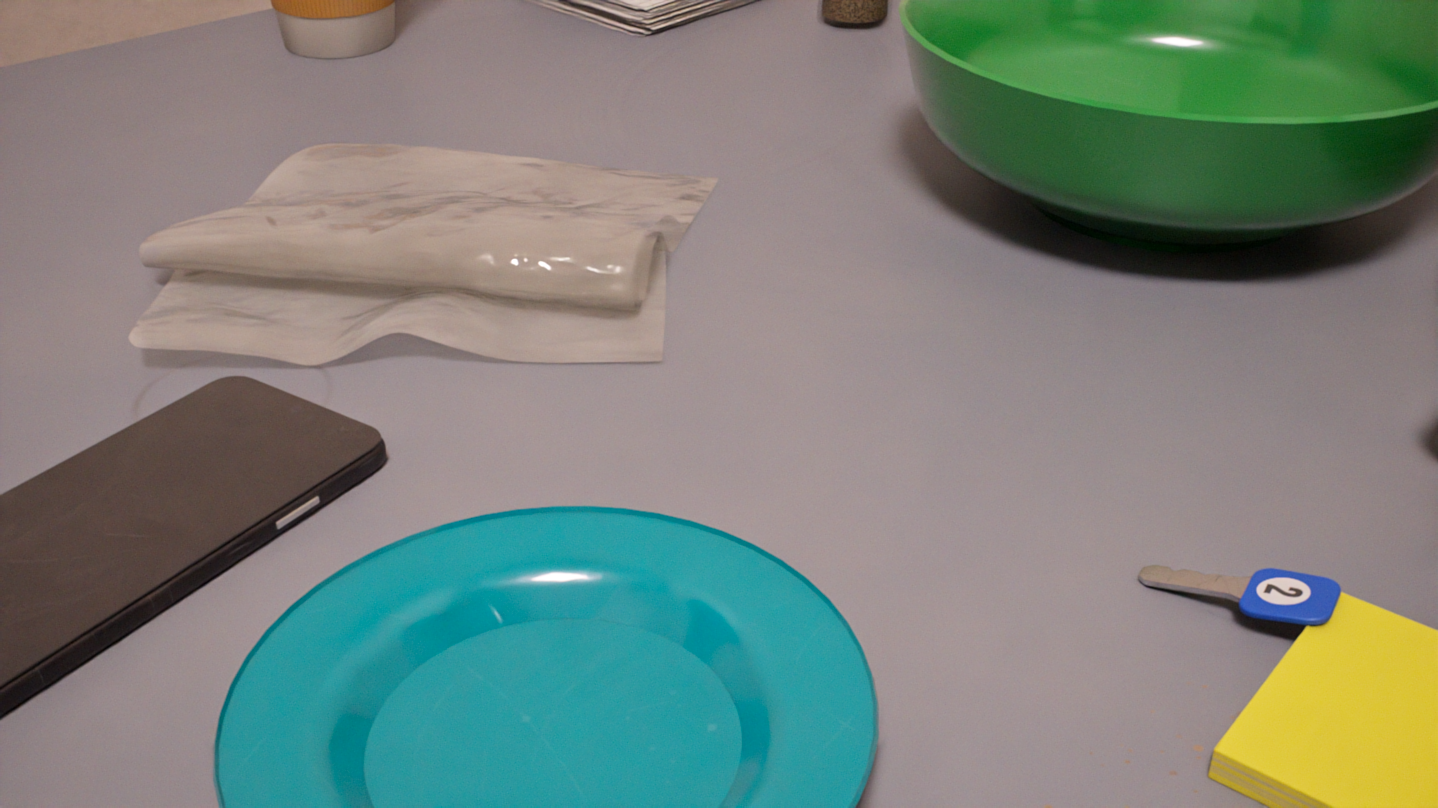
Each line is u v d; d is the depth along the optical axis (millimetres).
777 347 527
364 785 342
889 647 392
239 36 817
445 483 455
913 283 569
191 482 439
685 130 702
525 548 400
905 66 780
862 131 702
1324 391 502
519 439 476
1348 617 389
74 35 884
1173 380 508
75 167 662
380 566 392
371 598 382
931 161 671
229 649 390
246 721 343
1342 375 511
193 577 407
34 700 374
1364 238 604
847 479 457
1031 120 538
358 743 352
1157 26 705
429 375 510
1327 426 484
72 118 712
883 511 443
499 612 390
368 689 364
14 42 863
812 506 445
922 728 366
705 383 506
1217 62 696
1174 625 400
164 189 642
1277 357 522
